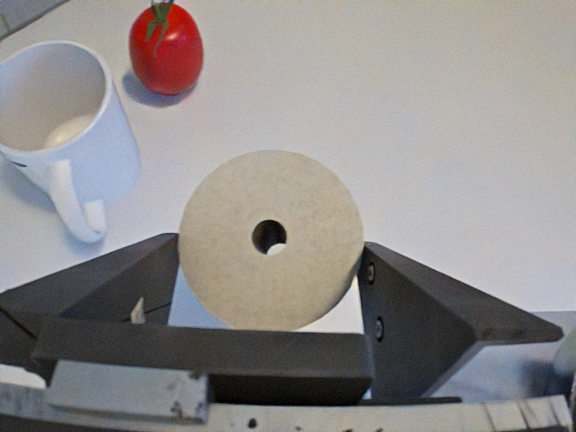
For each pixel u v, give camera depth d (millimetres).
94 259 105
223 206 157
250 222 155
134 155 284
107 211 290
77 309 70
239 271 150
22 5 313
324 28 378
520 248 333
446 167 347
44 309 65
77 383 52
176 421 53
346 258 149
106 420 54
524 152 368
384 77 369
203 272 151
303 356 58
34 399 54
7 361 57
